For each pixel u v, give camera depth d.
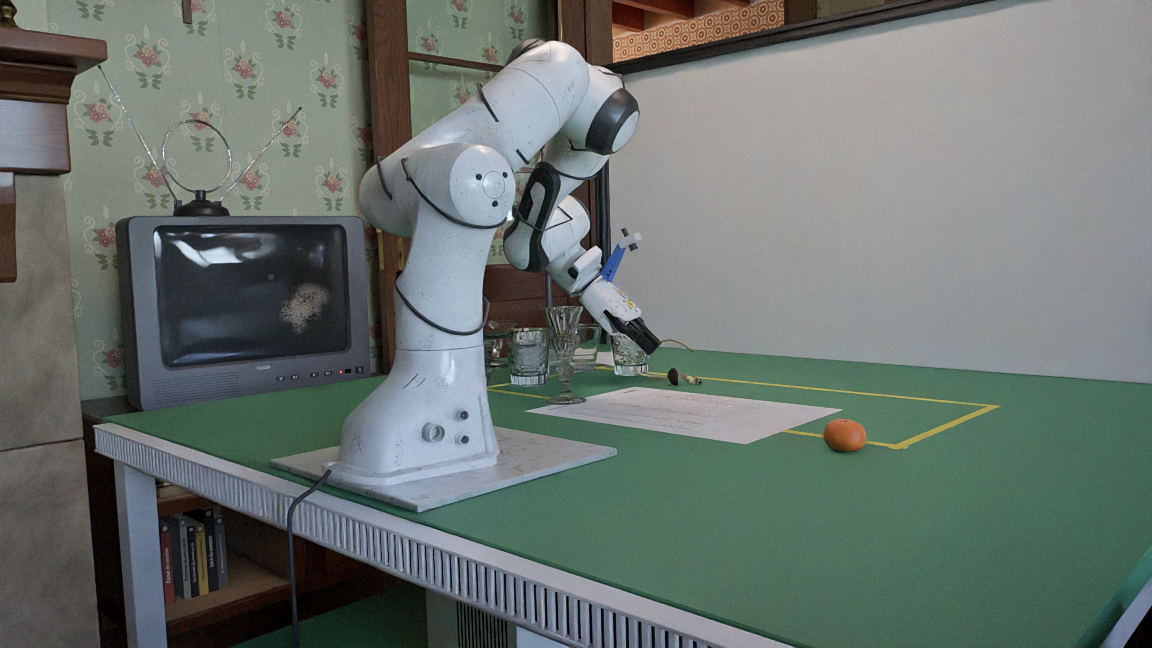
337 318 2.248
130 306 1.964
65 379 1.792
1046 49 1.624
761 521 0.851
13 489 1.734
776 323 2.065
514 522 0.868
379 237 2.714
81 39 1.594
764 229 2.065
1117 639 0.718
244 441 1.279
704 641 0.608
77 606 1.826
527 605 0.735
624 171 2.343
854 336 1.933
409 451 1.021
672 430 1.274
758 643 0.600
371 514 0.917
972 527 0.817
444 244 1.027
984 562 0.729
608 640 0.673
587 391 1.636
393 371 1.085
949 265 1.779
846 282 1.935
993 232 1.715
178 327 2.018
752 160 2.072
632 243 1.674
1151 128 1.523
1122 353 1.582
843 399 1.485
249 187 2.563
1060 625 0.608
